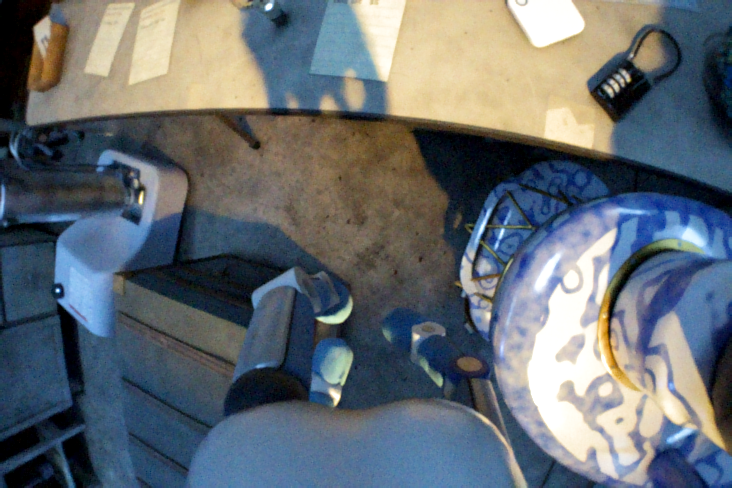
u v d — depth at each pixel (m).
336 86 0.319
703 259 0.191
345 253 1.116
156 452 0.786
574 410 0.296
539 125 0.276
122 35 0.388
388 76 0.304
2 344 1.114
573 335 0.289
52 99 0.451
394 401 0.062
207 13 0.347
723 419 0.121
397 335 0.165
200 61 0.356
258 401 0.062
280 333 0.082
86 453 1.820
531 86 0.272
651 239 0.258
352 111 0.318
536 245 0.307
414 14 0.290
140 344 0.744
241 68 0.343
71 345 1.648
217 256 1.152
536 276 0.300
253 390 0.063
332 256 1.128
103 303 1.008
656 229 0.256
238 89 0.347
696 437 0.255
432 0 0.283
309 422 0.054
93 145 1.398
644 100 0.243
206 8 0.347
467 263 0.763
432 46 0.290
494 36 0.274
